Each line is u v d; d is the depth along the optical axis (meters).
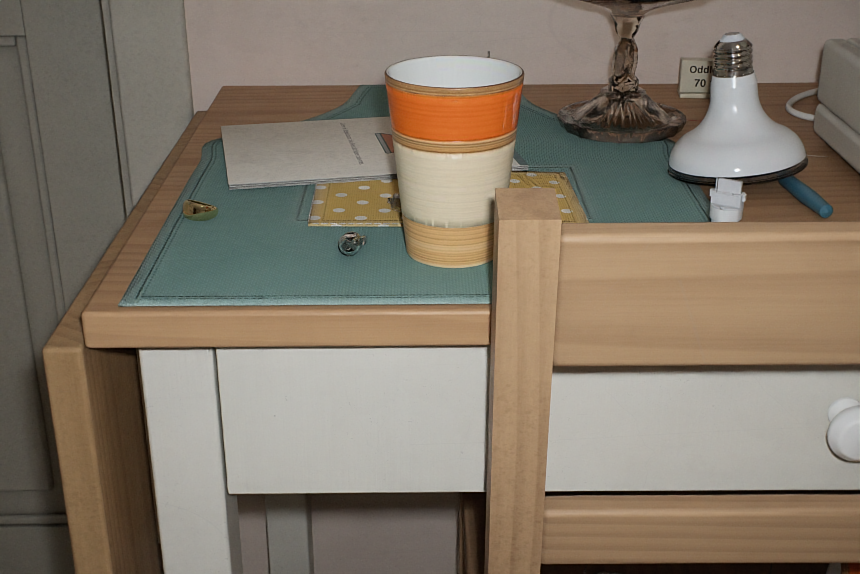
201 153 0.878
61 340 0.642
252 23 1.049
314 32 1.053
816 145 0.894
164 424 0.685
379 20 1.049
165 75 1.055
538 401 0.577
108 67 1.175
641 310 0.561
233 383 0.672
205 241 0.713
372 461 0.695
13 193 1.240
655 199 0.780
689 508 0.632
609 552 0.644
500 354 0.563
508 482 0.604
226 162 0.839
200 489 0.703
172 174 0.833
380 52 1.061
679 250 0.544
